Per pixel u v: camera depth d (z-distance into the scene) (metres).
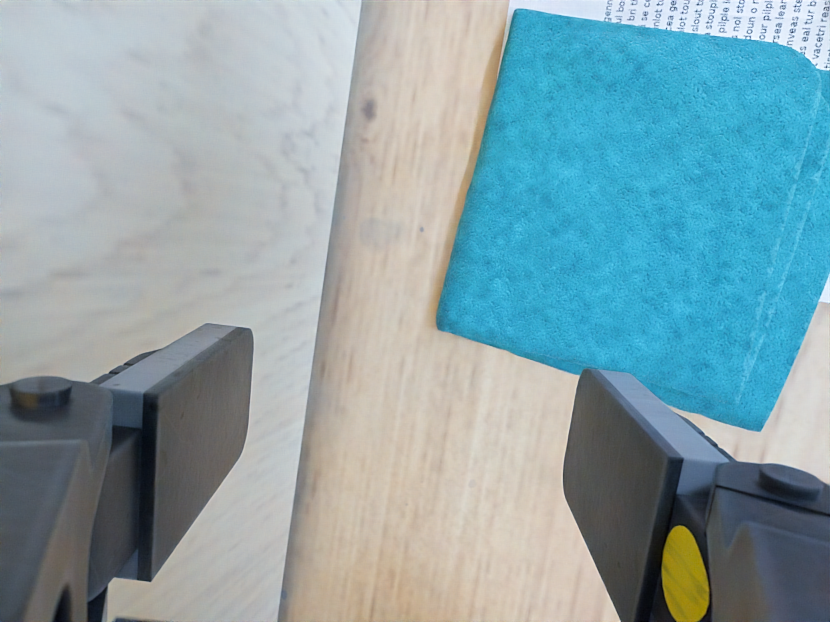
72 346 0.152
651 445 0.069
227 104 0.192
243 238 0.214
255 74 0.203
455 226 0.285
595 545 0.084
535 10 0.259
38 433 0.051
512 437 0.284
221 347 0.085
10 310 0.134
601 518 0.083
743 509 0.052
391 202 0.293
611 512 0.079
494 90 0.270
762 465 0.058
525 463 0.283
